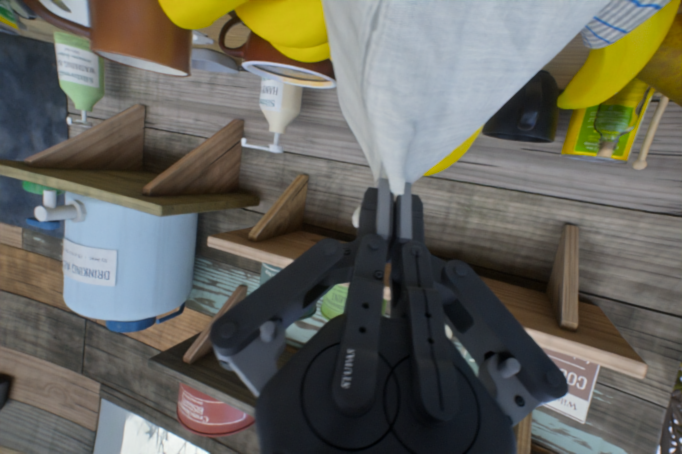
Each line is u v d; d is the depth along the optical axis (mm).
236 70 715
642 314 572
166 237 721
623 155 472
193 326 937
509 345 134
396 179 167
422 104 151
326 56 284
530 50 156
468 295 144
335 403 113
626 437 605
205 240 885
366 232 161
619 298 581
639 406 592
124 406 1069
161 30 330
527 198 612
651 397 584
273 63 350
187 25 236
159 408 1019
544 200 603
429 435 113
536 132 474
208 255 887
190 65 368
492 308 142
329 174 743
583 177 579
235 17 368
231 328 121
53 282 1128
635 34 252
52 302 1140
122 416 1202
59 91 1002
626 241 569
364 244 151
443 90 154
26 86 1040
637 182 555
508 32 147
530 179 607
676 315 566
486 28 142
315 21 203
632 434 601
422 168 189
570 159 582
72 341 1124
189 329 943
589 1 146
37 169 713
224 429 709
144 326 803
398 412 115
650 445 596
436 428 114
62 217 640
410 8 123
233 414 709
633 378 587
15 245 1165
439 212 669
